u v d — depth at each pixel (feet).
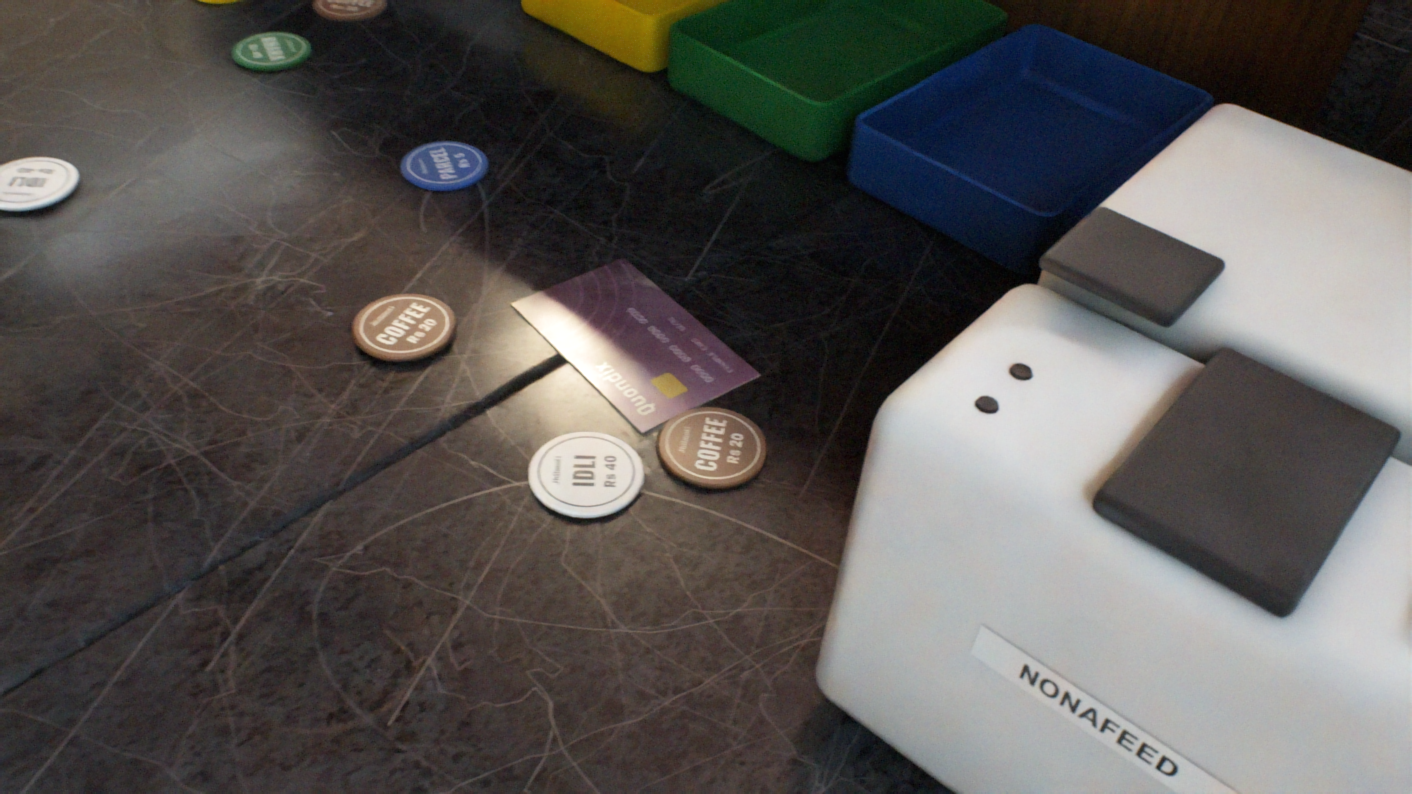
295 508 1.255
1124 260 0.927
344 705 1.085
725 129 1.865
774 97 1.778
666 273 1.585
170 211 1.633
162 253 1.563
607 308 1.519
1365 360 0.878
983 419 0.839
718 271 1.596
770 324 1.517
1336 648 0.710
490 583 1.194
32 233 1.581
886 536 0.907
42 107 1.814
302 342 1.447
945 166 1.618
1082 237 0.948
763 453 1.335
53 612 1.144
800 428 1.380
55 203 1.633
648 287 1.555
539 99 1.905
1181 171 1.060
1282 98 1.895
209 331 1.454
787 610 1.188
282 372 1.407
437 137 1.806
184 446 1.311
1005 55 1.939
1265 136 1.114
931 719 0.981
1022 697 0.891
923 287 1.590
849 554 0.954
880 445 0.865
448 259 1.584
